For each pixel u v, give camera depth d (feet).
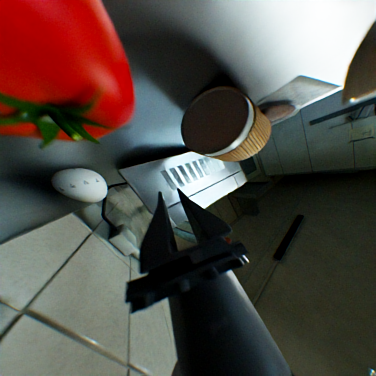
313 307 3.051
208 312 0.185
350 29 0.263
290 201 8.073
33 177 0.474
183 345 0.173
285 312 3.129
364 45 0.211
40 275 0.326
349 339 2.456
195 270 0.189
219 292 0.208
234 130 0.299
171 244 0.272
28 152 0.311
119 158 0.667
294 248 4.751
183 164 1.010
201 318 0.182
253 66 0.276
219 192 1.252
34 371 0.216
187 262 0.217
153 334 0.551
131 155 0.690
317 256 4.186
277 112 0.627
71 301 0.348
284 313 3.118
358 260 3.687
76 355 0.278
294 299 3.313
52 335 0.266
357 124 5.478
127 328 0.451
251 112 0.273
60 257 0.414
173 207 0.949
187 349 0.167
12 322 0.238
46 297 0.304
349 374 2.128
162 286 0.172
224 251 0.218
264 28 0.192
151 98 0.266
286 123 7.356
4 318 0.227
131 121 0.331
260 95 0.459
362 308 2.780
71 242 0.505
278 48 0.246
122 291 0.570
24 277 0.294
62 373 0.242
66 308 0.325
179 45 0.173
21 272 0.296
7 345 0.210
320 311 2.948
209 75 0.256
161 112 0.338
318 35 0.248
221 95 0.285
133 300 0.172
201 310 0.189
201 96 0.311
